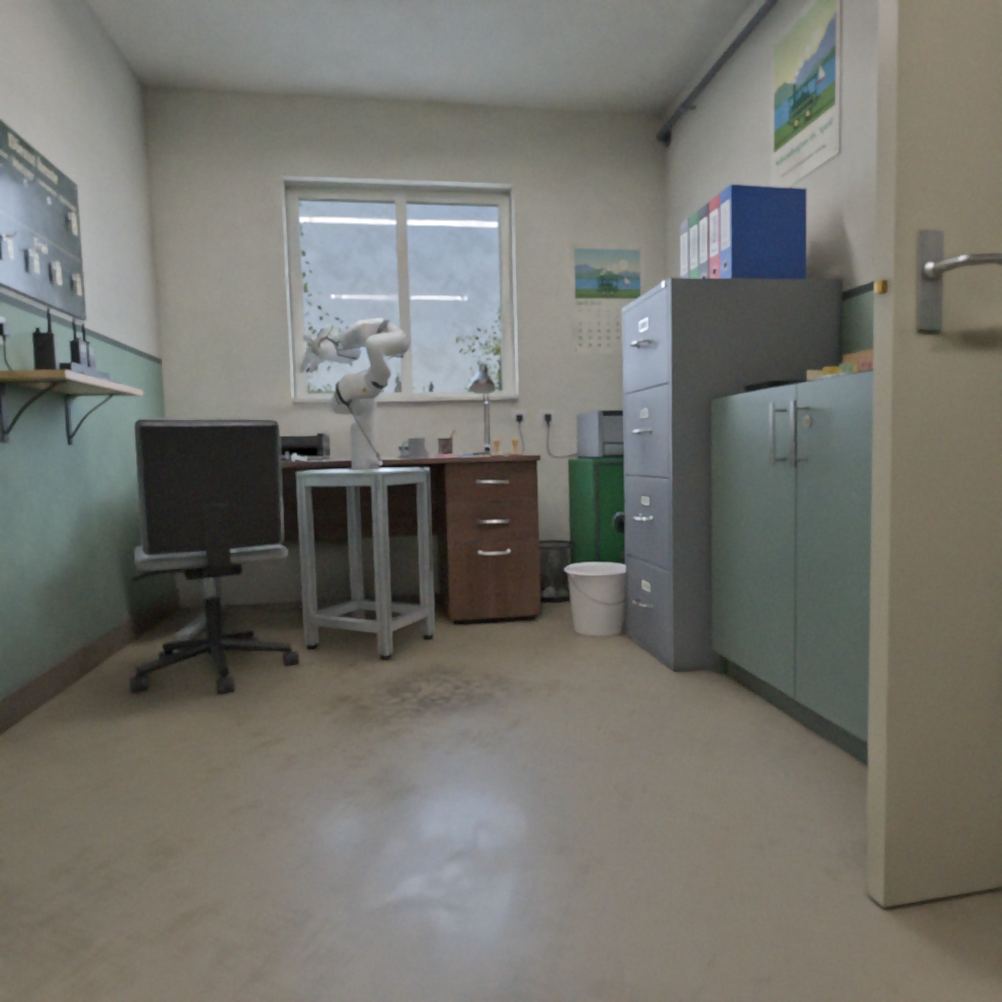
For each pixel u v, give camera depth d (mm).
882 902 1089
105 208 2780
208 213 3382
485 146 3572
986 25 1017
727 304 2231
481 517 2945
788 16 2542
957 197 1027
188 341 3408
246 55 3061
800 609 1753
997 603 1091
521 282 3651
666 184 3693
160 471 2056
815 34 2381
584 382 3743
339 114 3447
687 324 2214
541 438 3726
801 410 1717
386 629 2490
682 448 2240
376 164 3492
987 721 1102
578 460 3526
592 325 3723
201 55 3052
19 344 2095
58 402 2327
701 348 2227
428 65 3177
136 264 3102
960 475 1061
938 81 1008
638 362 2503
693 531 2266
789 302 2264
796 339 2277
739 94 2909
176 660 2307
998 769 1113
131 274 3037
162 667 2281
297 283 3590
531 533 2985
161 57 3060
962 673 1087
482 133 3565
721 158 3084
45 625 2187
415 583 3672
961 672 1086
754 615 1981
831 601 1626
